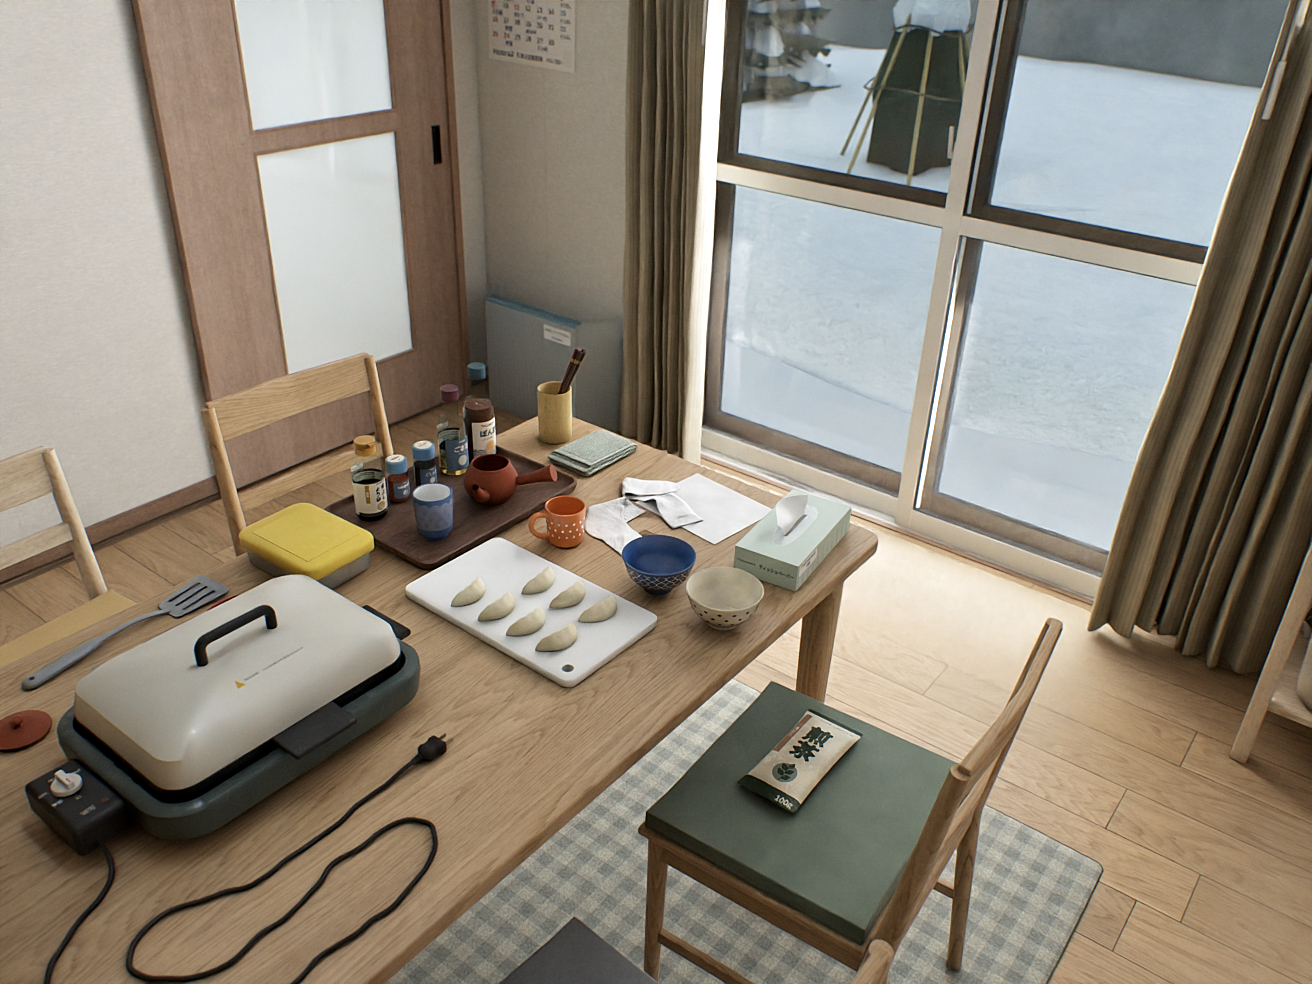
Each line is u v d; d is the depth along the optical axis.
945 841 1.479
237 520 2.216
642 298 3.468
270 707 1.304
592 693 1.527
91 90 2.722
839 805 1.716
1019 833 2.267
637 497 2.010
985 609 2.981
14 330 2.761
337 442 3.672
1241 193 2.308
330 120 3.244
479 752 1.417
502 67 3.615
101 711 1.288
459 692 1.520
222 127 2.982
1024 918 2.080
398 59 3.369
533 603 1.688
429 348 3.870
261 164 3.127
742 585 1.702
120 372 3.023
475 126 3.764
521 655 1.574
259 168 3.126
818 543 1.803
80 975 1.114
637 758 1.443
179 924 1.172
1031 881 2.158
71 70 2.669
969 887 1.882
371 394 2.408
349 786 1.357
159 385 3.130
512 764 1.400
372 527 1.881
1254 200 2.330
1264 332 2.414
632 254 3.448
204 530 3.201
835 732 1.832
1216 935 2.065
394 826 1.302
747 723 1.877
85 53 2.682
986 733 1.367
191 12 2.814
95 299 2.900
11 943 1.144
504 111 3.683
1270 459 2.523
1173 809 2.348
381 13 3.282
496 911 2.053
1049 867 2.191
